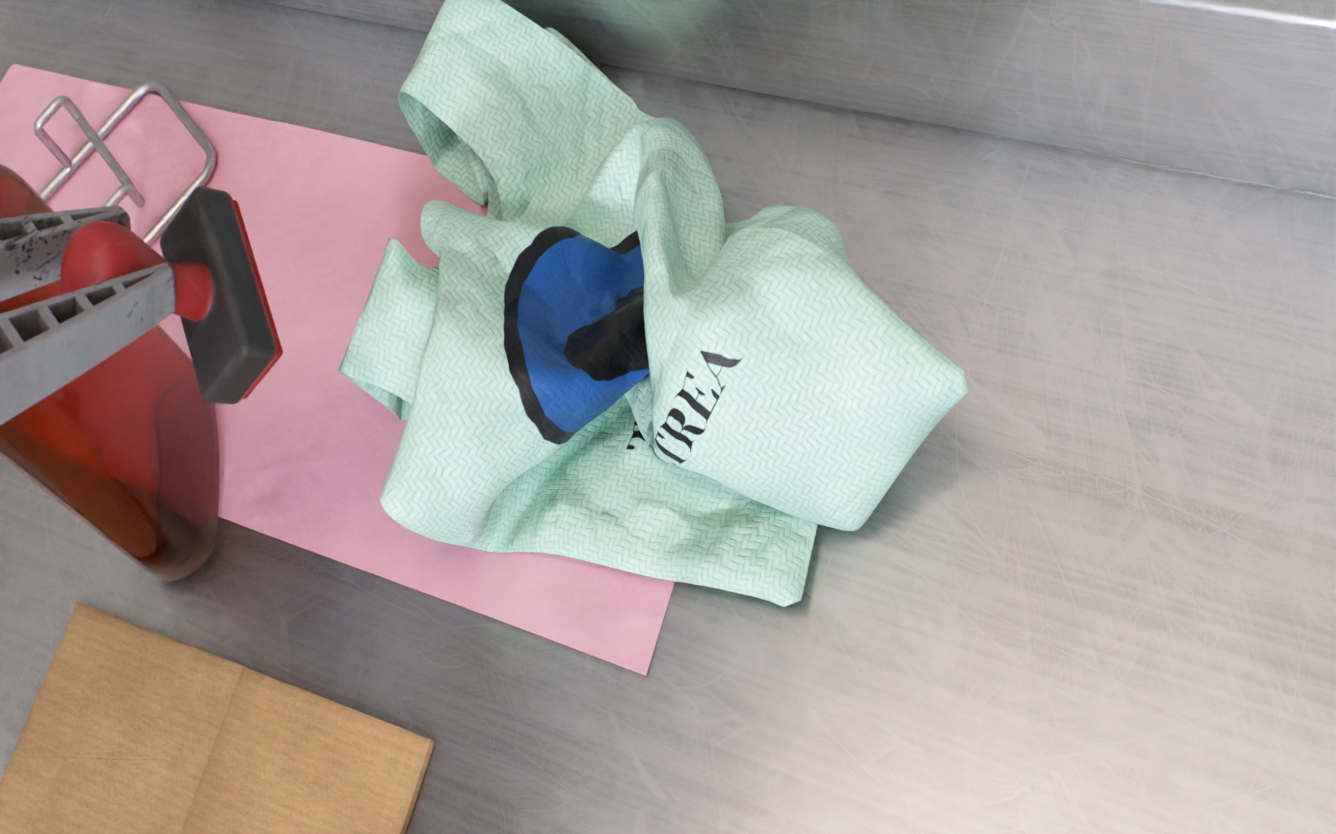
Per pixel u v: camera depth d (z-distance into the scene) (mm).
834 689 552
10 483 708
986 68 596
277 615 635
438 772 584
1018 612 544
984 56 590
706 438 545
